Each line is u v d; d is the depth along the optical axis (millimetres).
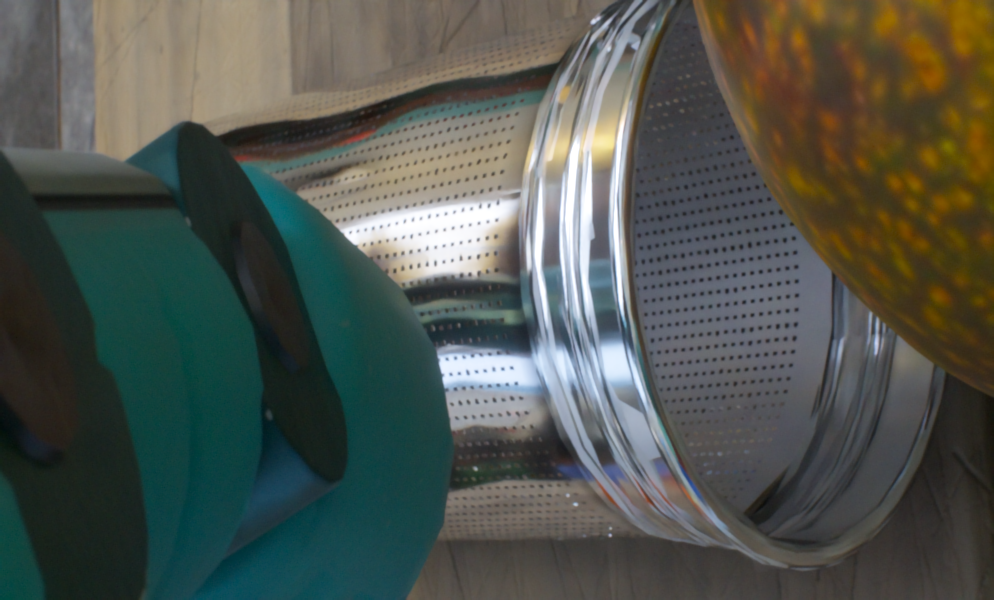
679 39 223
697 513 189
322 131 230
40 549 66
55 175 85
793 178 144
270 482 100
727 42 144
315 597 116
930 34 129
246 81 309
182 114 320
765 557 193
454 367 206
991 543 216
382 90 227
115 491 74
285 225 113
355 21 292
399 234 211
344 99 233
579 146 191
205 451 89
